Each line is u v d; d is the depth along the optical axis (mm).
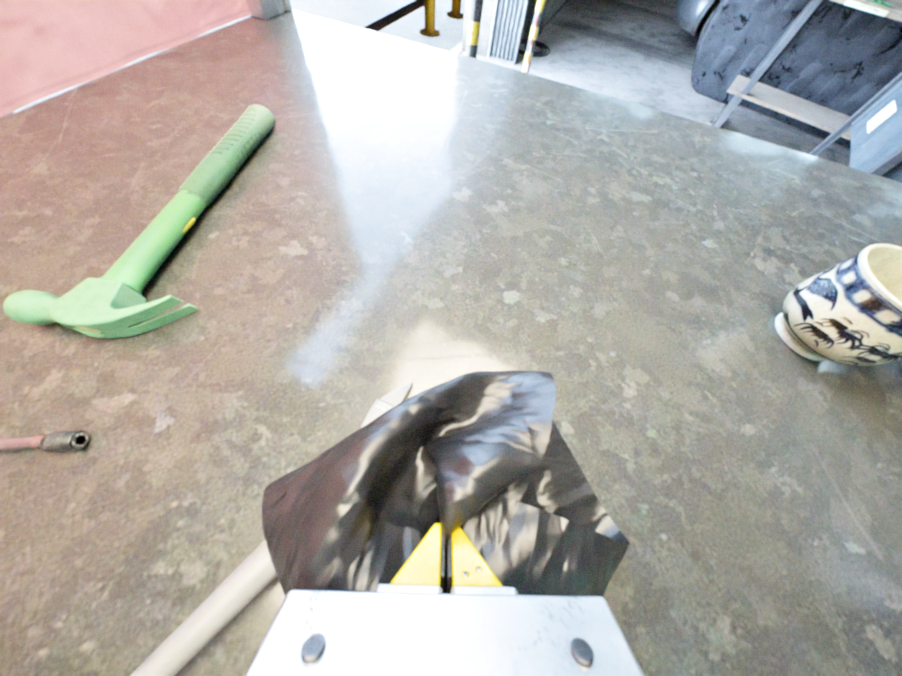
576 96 502
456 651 77
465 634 81
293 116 399
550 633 82
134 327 222
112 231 278
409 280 279
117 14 406
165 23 451
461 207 336
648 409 237
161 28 450
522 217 337
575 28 3435
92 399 205
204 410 208
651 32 3624
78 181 306
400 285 276
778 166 447
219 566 168
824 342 244
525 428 156
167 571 165
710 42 2136
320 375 227
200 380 218
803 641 173
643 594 178
